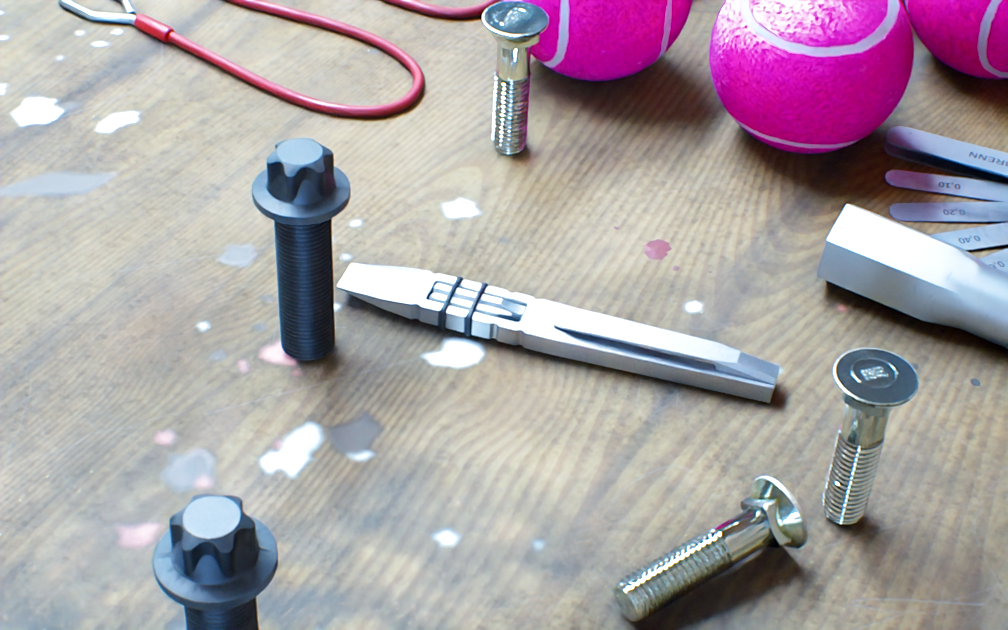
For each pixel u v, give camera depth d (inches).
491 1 26.30
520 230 22.44
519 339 20.62
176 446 19.35
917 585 18.26
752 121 22.99
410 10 26.30
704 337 21.04
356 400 20.00
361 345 20.70
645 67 24.52
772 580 18.23
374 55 25.35
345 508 18.76
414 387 20.20
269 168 18.77
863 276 21.15
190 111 24.13
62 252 21.77
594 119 24.36
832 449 19.70
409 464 19.28
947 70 25.63
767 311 21.44
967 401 20.37
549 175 23.35
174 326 20.82
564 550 18.43
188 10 26.07
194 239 22.06
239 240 22.08
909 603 18.07
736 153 23.88
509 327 20.53
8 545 18.19
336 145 23.67
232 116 24.08
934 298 20.80
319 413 19.82
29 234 22.01
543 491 19.05
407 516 18.71
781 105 22.48
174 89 24.51
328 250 19.52
